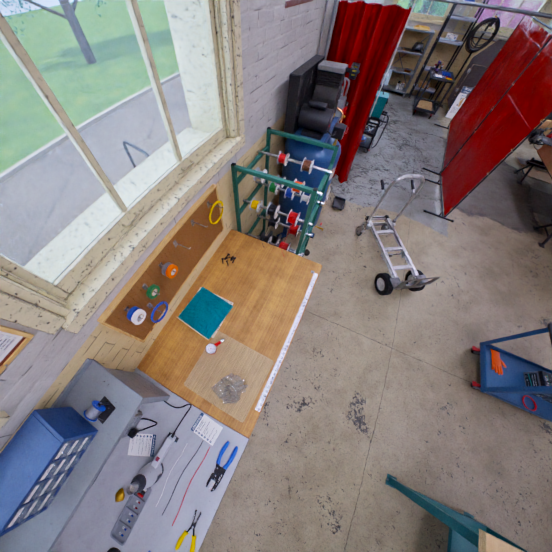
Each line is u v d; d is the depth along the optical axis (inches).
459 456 62.20
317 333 85.09
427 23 170.35
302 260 60.74
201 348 48.84
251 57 38.95
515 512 54.14
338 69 52.91
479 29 157.82
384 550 51.67
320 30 64.43
